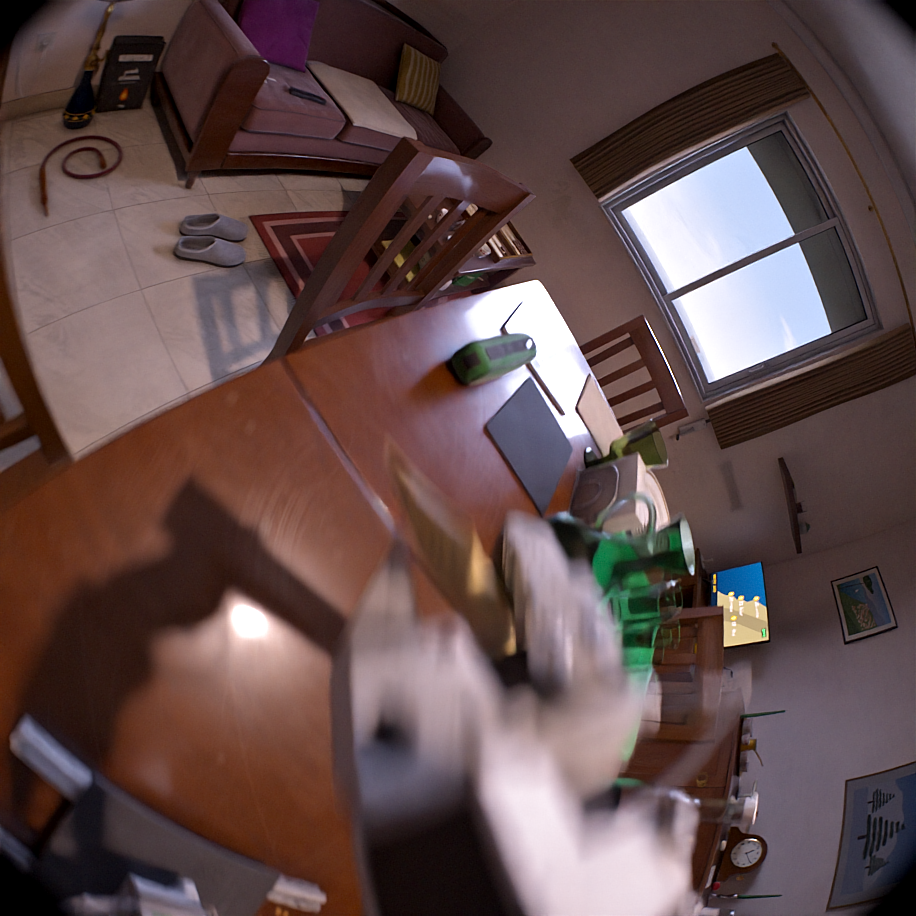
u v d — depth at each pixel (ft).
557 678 0.221
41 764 0.223
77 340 2.081
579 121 5.307
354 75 4.125
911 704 2.191
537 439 2.057
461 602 0.387
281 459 0.995
